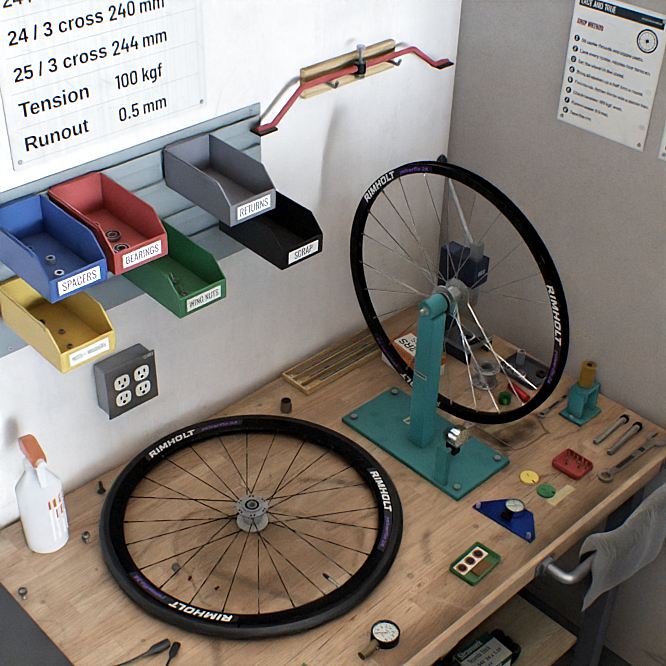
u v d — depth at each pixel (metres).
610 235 2.305
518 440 2.315
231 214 1.850
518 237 2.505
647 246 2.245
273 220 2.147
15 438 2.008
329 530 2.088
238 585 1.971
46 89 1.717
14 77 1.668
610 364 2.449
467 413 2.207
